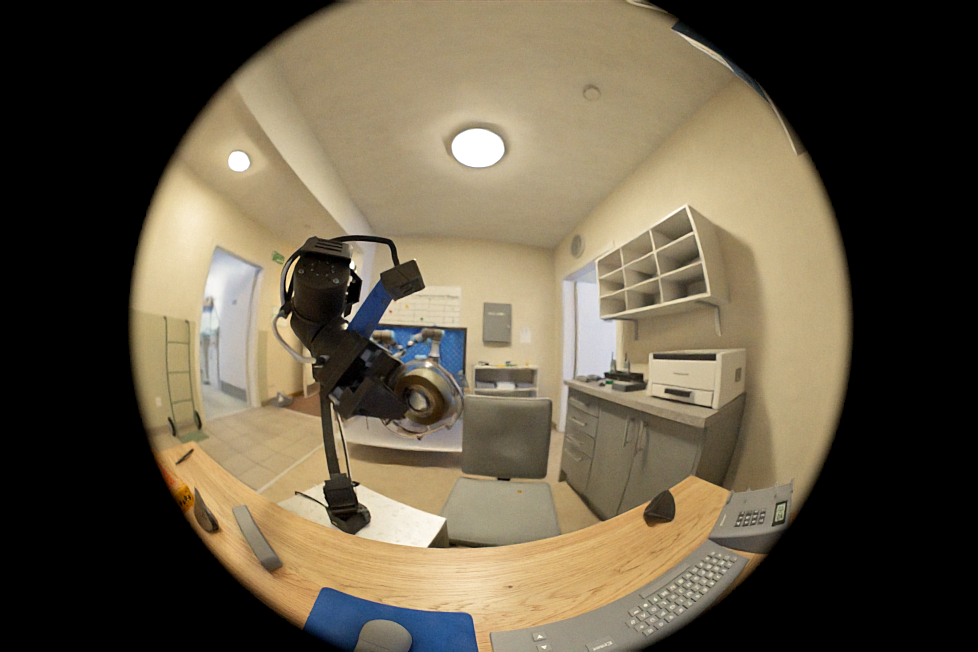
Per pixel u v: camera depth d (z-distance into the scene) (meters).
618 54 0.331
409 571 0.178
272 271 2.123
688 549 0.119
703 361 0.557
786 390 0.266
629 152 1.091
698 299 0.697
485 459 0.916
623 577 0.131
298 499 0.350
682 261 0.964
